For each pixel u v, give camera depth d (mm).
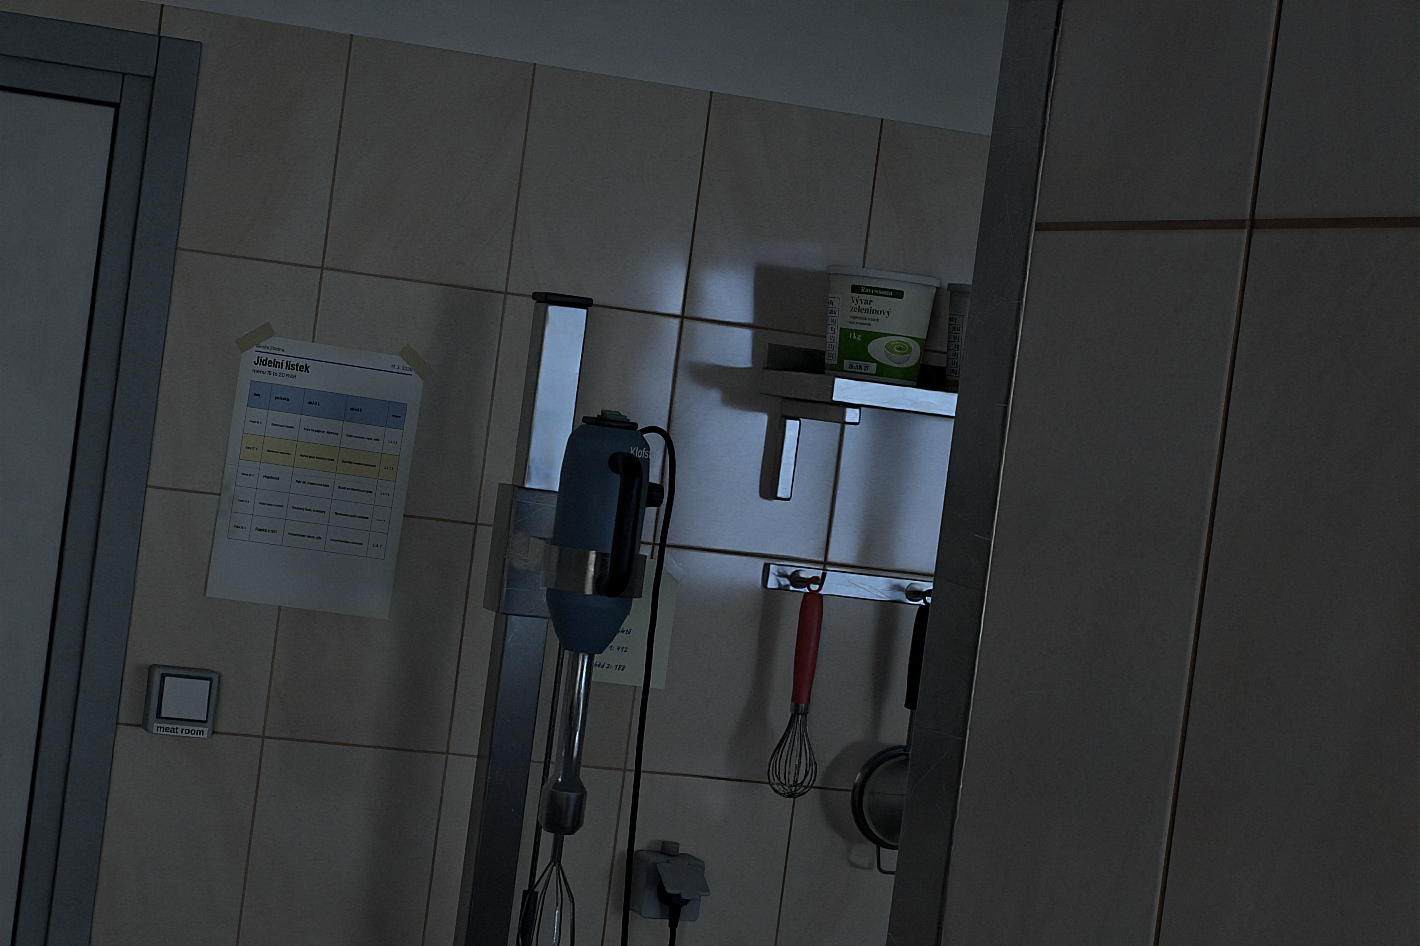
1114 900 1084
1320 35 1022
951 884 1203
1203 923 1028
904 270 4174
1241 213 1057
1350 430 979
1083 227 1164
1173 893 1048
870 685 4193
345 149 3950
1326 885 963
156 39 3863
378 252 3969
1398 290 963
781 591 4149
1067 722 1130
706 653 4124
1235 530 1037
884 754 4147
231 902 3961
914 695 4140
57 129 3850
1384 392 964
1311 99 1023
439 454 4006
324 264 3951
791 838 4173
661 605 4101
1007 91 1230
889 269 4168
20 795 3882
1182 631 1062
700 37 4079
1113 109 1151
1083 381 1148
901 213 4168
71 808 3885
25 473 3862
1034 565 1168
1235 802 1018
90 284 3872
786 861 4173
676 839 4126
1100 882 1095
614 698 4091
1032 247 1200
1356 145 994
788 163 4119
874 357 3974
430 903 4036
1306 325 1010
